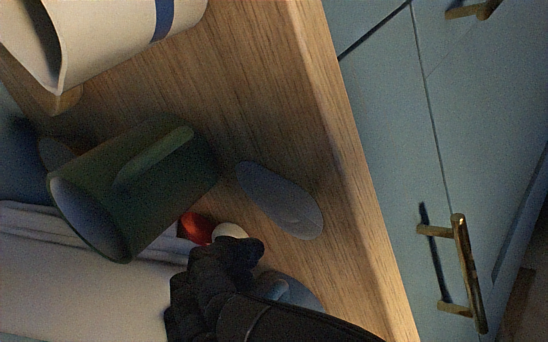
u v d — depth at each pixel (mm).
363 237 305
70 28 199
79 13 200
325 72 259
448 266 479
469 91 525
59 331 440
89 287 430
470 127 534
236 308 131
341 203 296
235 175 349
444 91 448
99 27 210
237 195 364
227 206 382
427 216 432
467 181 513
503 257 640
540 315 1440
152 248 436
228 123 317
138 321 417
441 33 433
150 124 332
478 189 568
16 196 516
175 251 432
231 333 129
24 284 457
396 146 376
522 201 726
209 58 290
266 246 383
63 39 199
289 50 249
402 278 396
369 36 335
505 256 643
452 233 393
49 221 453
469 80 522
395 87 369
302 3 240
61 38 199
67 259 432
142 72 341
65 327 439
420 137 412
